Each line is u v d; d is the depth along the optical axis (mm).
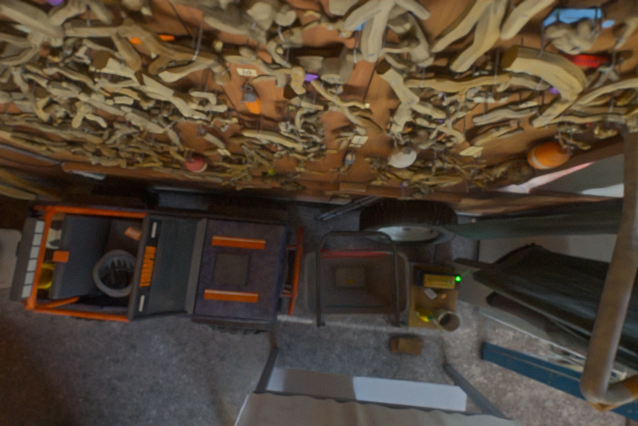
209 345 2243
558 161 732
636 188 593
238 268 1631
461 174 1053
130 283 1745
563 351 2216
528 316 1147
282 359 2228
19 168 1933
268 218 1855
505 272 1064
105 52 472
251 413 1357
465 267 2045
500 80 442
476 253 2289
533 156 764
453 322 1799
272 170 1267
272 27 407
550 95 556
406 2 308
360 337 2238
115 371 2231
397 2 309
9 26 480
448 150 901
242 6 332
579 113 552
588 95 416
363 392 1977
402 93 489
